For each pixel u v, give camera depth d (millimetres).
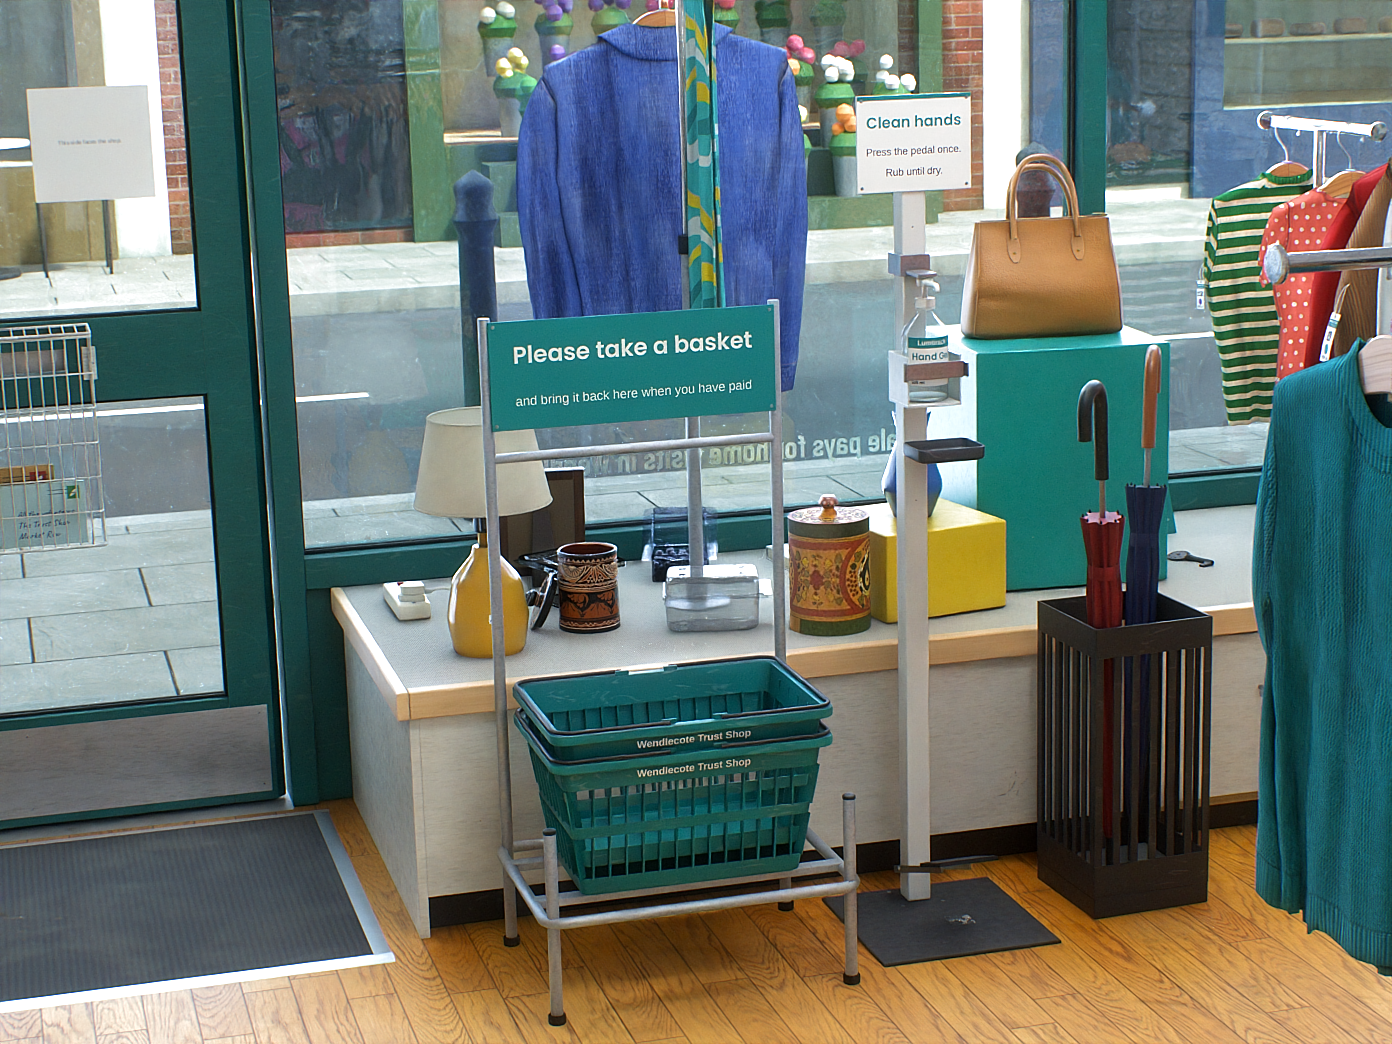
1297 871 2617
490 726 4105
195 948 4121
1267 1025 3720
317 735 4825
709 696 4089
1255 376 4861
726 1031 3753
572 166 4438
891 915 4174
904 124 3951
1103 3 4939
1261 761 2651
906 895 4239
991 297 4595
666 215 4510
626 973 3980
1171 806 4149
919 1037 3713
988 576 4438
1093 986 3879
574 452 3969
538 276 4467
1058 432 4527
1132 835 4136
